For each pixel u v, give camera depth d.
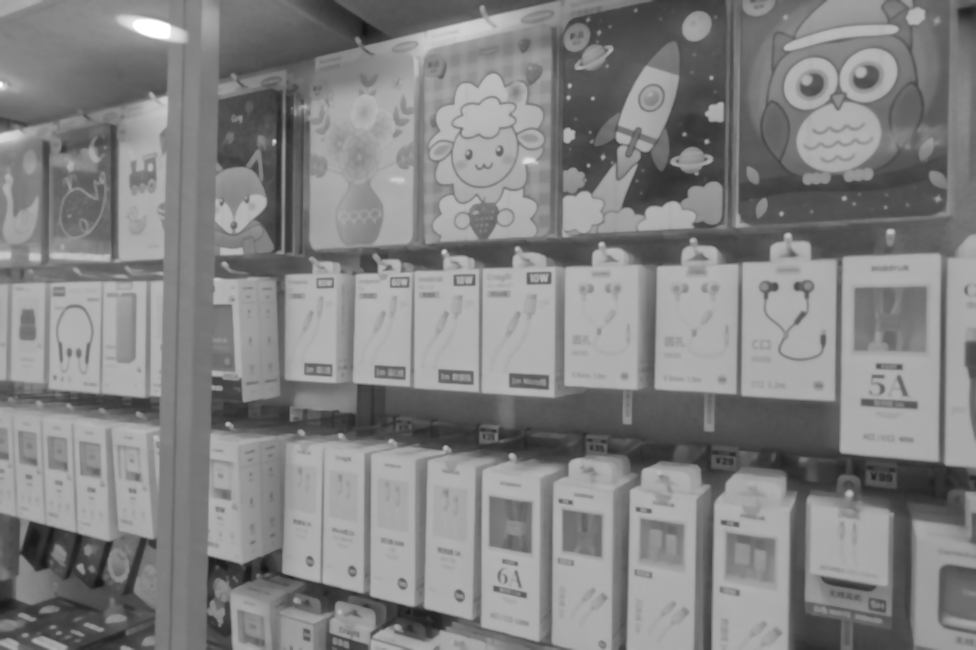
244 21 1.098
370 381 0.903
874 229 0.812
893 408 0.606
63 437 1.157
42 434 1.192
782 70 0.678
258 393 1.003
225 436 1.021
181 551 0.818
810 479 0.819
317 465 0.934
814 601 0.662
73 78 1.368
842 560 0.630
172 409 0.830
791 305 0.649
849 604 0.647
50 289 1.229
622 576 0.767
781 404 0.857
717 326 0.693
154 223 1.168
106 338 1.132
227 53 1.228
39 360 1.227
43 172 1.333
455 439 1.058
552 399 1.006
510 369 0.789
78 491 1.144
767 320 0.659
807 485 0.842
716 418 0.895
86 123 1.286
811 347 0.641
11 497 1.246
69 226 1.290
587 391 0.980
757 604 0.665
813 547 0.642
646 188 0.743
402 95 0.899
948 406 0.590
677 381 0.711
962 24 0.773
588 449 0.952
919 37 0.623
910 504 0.688
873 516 0.620
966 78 0.771
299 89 1.075
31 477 1.211
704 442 0.901
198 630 0.827
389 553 0.871
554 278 0.762
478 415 1.066
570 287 0.750
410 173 0.893
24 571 1.666
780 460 0.833
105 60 1.271
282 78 1.044
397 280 0.886
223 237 1.087
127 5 1.050
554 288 0.762
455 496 0.832
